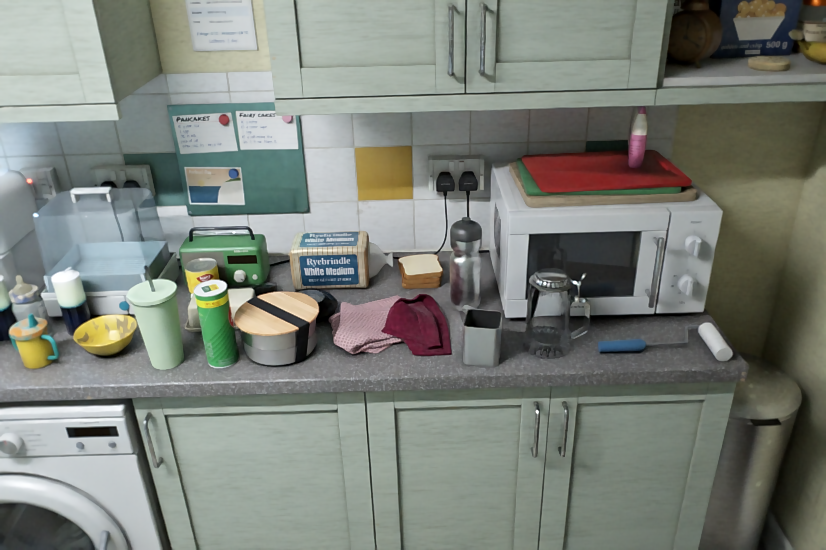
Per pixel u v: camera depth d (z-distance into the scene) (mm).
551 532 1699
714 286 2047
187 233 1938
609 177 1578
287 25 1391
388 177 1870
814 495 1893
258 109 1771
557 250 1543
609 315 1640
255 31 1697
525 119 1801
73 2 1365
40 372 1490
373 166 1855
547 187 1532
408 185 1881
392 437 1553
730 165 1874
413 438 1566
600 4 1388
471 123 1805
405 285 1774
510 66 1434
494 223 1774
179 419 1531
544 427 1546
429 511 1671
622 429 1562
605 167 1638
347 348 1505
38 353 1488
